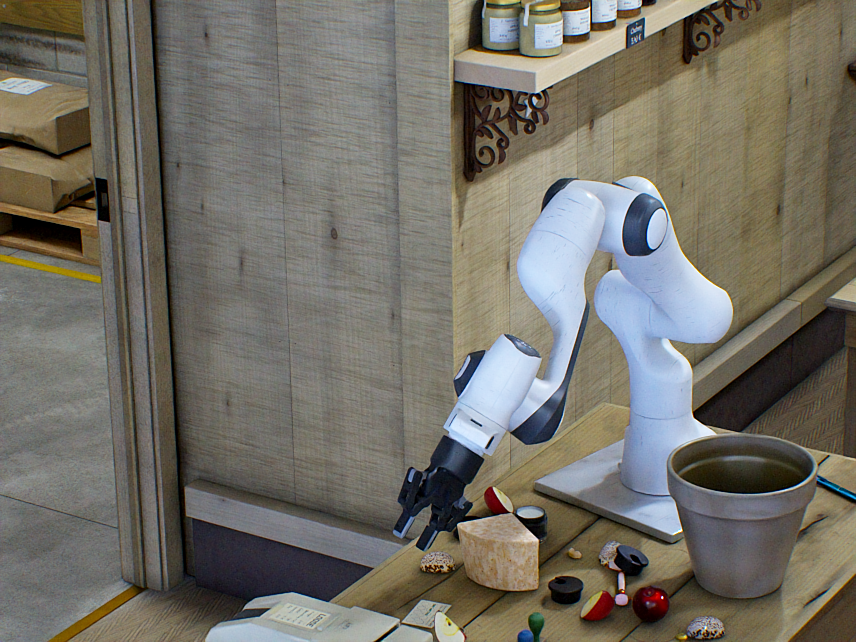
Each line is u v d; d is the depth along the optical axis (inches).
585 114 236.41
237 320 235.93
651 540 174.09
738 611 164.30
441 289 220.55
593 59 216.89
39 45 371.52
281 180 227.45
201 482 244.59
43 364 302.65
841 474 183.06
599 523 176.73
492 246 226.01
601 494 179.41
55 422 286.60
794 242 285.18
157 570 247.14
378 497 233.52
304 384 233.96
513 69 209.90
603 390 250.81
